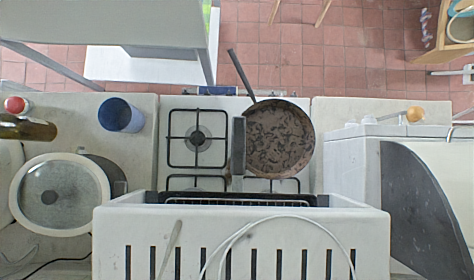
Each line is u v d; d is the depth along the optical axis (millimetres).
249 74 1780
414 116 813
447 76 1783
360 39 1797
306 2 1812
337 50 1791
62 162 681
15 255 826
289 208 369
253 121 850
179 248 339
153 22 714
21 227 831
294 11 1808
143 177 842
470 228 393
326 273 338
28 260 825
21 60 1784
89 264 824
